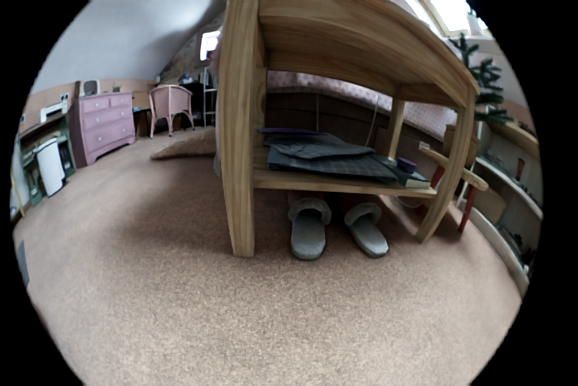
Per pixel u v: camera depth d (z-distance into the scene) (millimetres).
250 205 216
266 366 114
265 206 419
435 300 149
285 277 240
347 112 527
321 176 270
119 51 673
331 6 84
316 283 230
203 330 146
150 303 154
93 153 849
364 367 97
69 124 480
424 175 655
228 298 197
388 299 185
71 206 271
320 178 261
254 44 119
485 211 263
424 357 66
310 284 228
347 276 239
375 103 439
